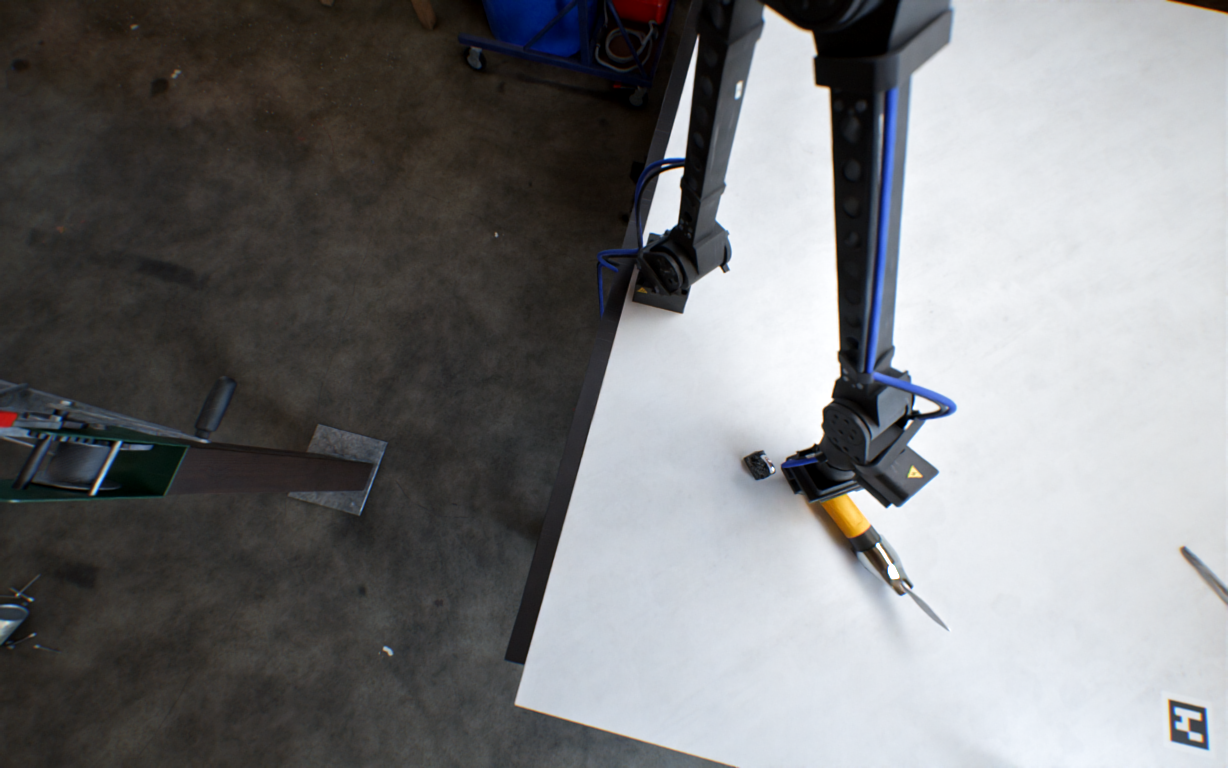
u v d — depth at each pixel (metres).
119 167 1.807
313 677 1.418
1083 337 0.766
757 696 0.629
